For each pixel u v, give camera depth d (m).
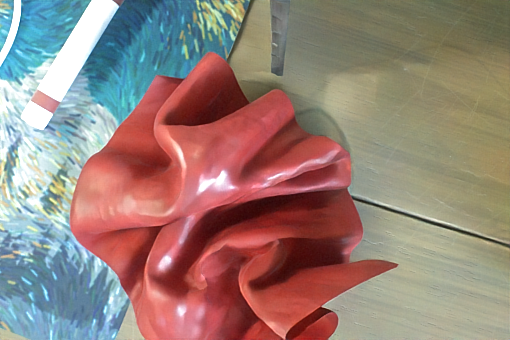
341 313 0.475
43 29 0.480
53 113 0.469
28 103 0.466
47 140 0.476
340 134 0.480
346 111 0.481
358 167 0.479
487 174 0.480
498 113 0.482
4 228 0.473
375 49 0.483
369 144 0.480
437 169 0.480
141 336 0.473
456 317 0.475
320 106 0.481
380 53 0.483
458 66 0.483
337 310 0.475
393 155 0.480
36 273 0.472
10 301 0.471
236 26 0.481
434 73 0.483
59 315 0.471
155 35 0.480
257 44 0.482
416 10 0.485
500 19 0.485
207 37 0.480
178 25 0.481
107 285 0.472
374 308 0.475
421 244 0.477
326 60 0.482
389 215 0.478
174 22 0.481
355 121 0.481
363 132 0.480
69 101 0.477
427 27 0.484
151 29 0.480
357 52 0.483
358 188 0.479
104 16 0.466
